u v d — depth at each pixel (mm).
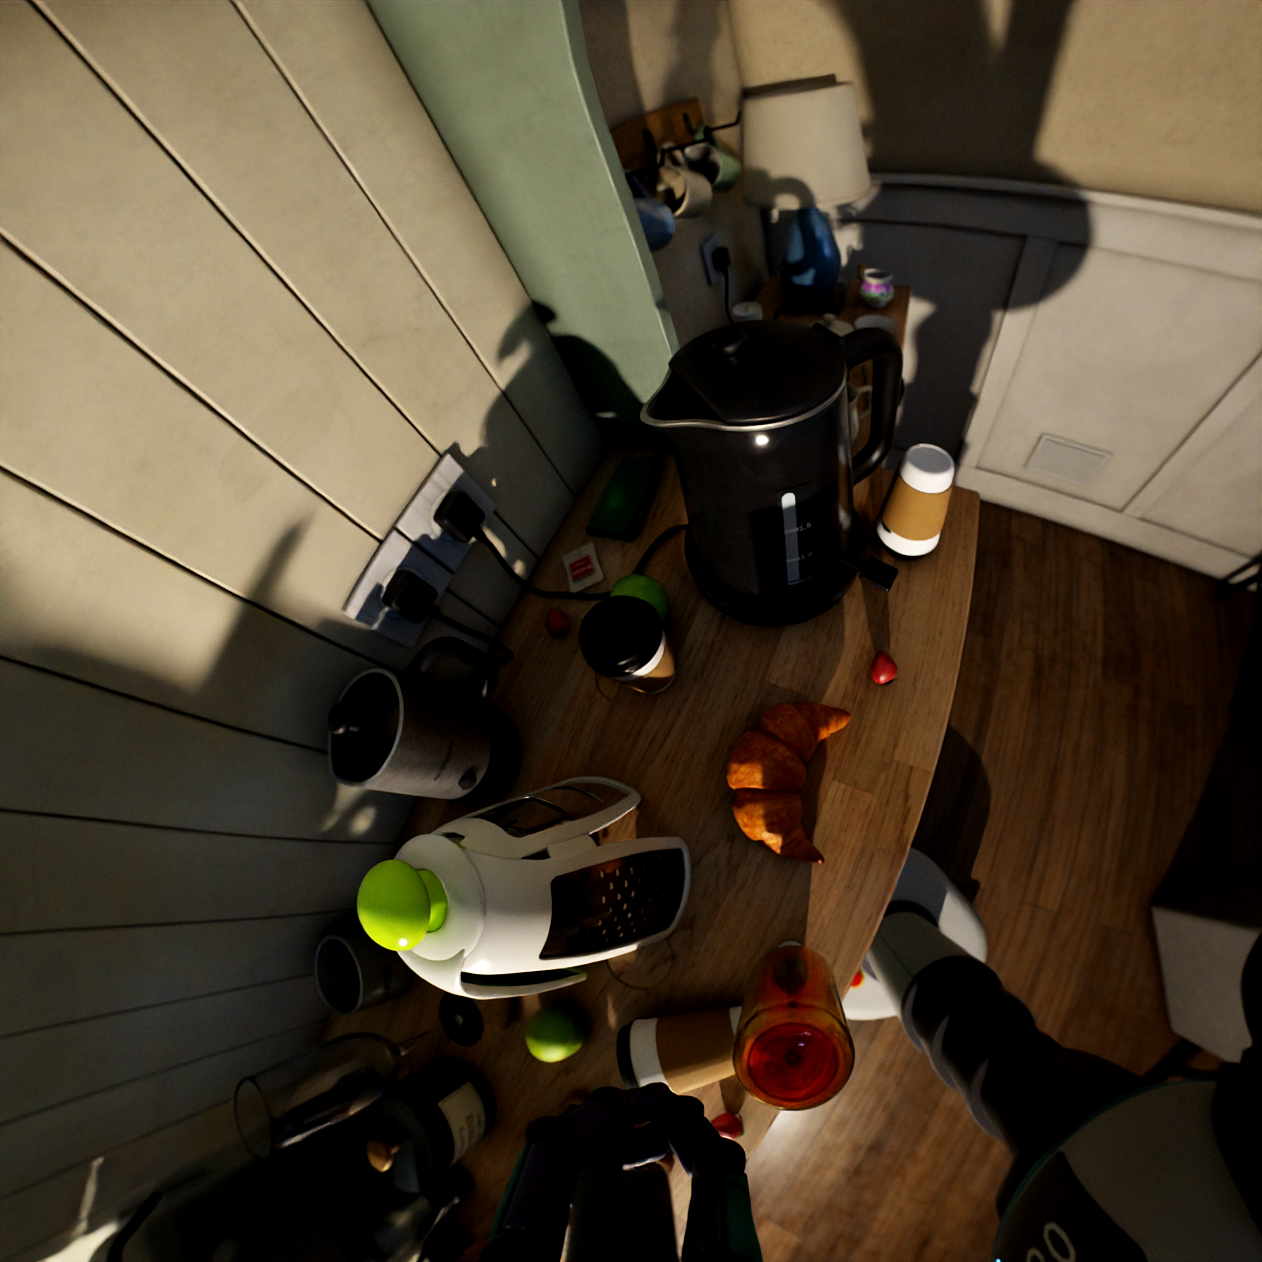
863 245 762
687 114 424
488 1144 244
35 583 113
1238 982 363
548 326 391
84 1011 129
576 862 221
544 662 451
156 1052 167
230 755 236
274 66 107
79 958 132
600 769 384
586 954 216
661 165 331
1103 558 1034
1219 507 697
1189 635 833
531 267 322
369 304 235
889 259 763
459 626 393
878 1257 462
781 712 315
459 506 347
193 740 209
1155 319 506
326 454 254
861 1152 616
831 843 301
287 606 261
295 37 105
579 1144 63
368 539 309
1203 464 654
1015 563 1145
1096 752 850
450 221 253
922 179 547
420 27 133
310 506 257
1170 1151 67
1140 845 703
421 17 127
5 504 94
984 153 458
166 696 189
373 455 289
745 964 279
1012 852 844
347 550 295
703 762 360
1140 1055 486
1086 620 993
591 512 520
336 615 301
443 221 248
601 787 352
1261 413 473
